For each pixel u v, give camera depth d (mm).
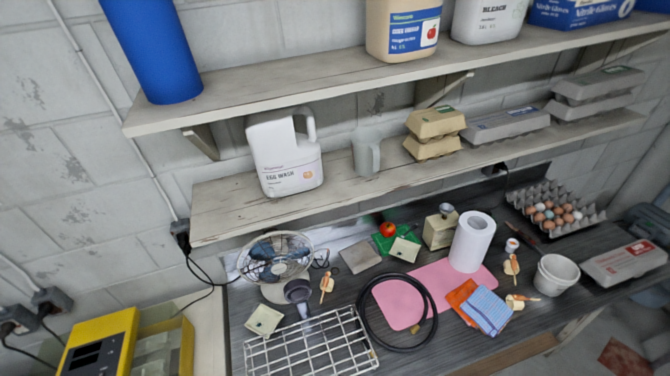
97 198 877
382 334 1000
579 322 1432
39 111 704
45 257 945
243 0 700
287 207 826
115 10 500
